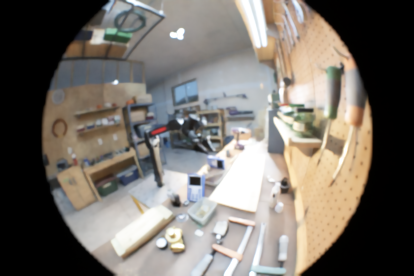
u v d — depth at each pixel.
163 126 0.596
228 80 2.991
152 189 0.724
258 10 0.285
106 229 0.772
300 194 0.307
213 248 0.239
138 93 2.487
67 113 0.986
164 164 2.855
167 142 4.673
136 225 0.285
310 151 0.279
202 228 0.340
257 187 0.511
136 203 0.703
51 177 0.574
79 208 0.867
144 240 0.249
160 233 0.309
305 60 0.233
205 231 0.325
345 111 0.098
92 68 1.563
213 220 0.376
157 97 4.876
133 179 2.091
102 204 1.220
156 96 4.902
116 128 2.055
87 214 0.863
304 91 0.317
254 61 2.430
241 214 0.384
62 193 0.668
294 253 0.145
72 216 0.634
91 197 1.146
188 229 0.337
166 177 0.893
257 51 0.879
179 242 0.249
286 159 0.726
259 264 0.158
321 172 0.188
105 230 0.749
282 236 0.214
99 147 1.688
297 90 0.406
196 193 0.502
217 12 1.105
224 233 0.288
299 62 0.292
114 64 1.955
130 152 1.920
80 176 1.037
